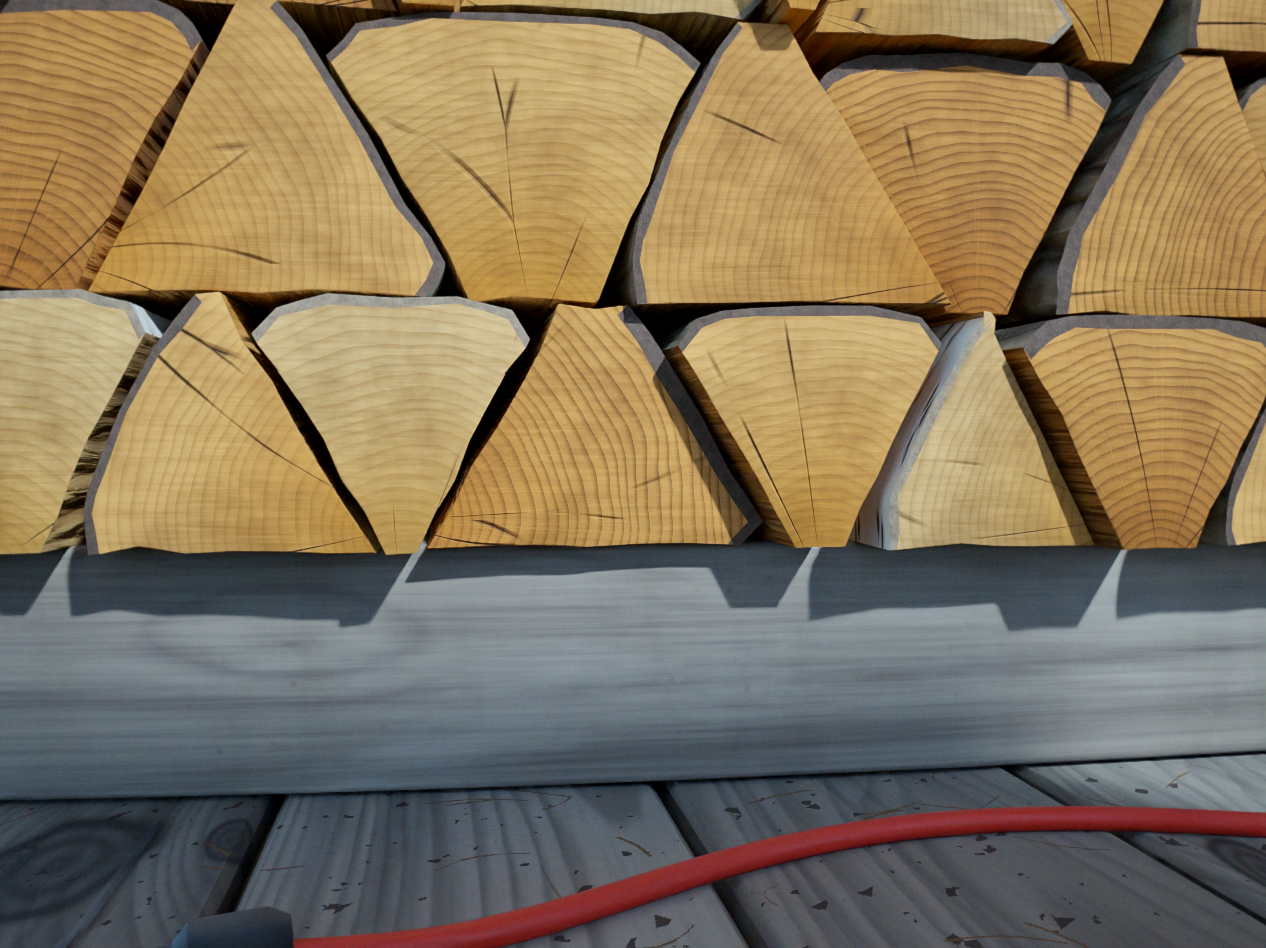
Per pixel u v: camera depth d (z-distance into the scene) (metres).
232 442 0.372
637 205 0.429
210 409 0.371
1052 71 0.433
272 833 0.379
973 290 0.429
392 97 0.390
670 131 0.421
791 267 0.404
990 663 0.447
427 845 0.366
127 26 0.371
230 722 0.404
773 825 0.388
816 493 0.402
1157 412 0.410
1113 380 0.408
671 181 0.398
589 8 0.395
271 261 0.379
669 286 0.398
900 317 0.405
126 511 0.369
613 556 0.423
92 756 0.397
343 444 0.374
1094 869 0.346
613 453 0.406
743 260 0.401
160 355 0.369
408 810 0.401
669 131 0.425
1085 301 0.426
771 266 0.403
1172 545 0.410
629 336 0.405
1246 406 0.416
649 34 0.399
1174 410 0.411
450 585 0.414
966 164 0.429
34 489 0.363
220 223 0.378
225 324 0.371
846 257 0.406
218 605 0.402
